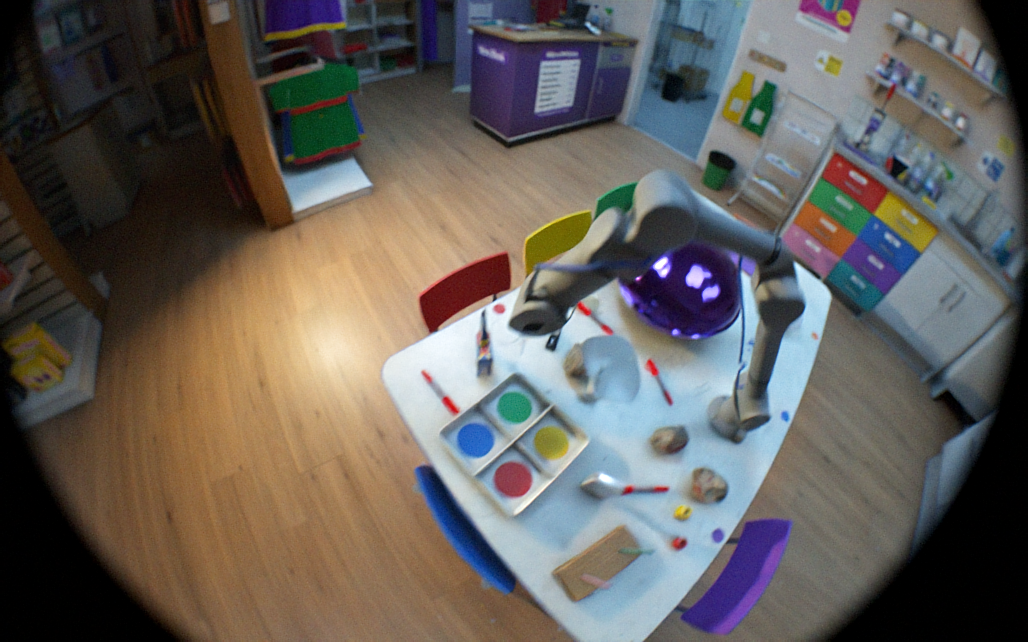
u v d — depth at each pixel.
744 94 2.190
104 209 1.522
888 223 1.217
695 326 0.643
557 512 0.468
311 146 2.001
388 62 3.884
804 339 0.752
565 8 3.148
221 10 0.968
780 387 0.643
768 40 1.869
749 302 0.862
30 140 0.896
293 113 1.803
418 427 0.575
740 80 2.169
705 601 0.362
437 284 0.863
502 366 0.694
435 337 0.734
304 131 1.912
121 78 2.015
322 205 1.914
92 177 1.360
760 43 1.931
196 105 2.610
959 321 0.828
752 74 2.065
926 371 1.054
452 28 4.418
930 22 0.812
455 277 0.902
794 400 0.610
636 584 0.355
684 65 4.126
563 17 3.360
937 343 0.966
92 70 1.707
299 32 1.542
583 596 0.336
